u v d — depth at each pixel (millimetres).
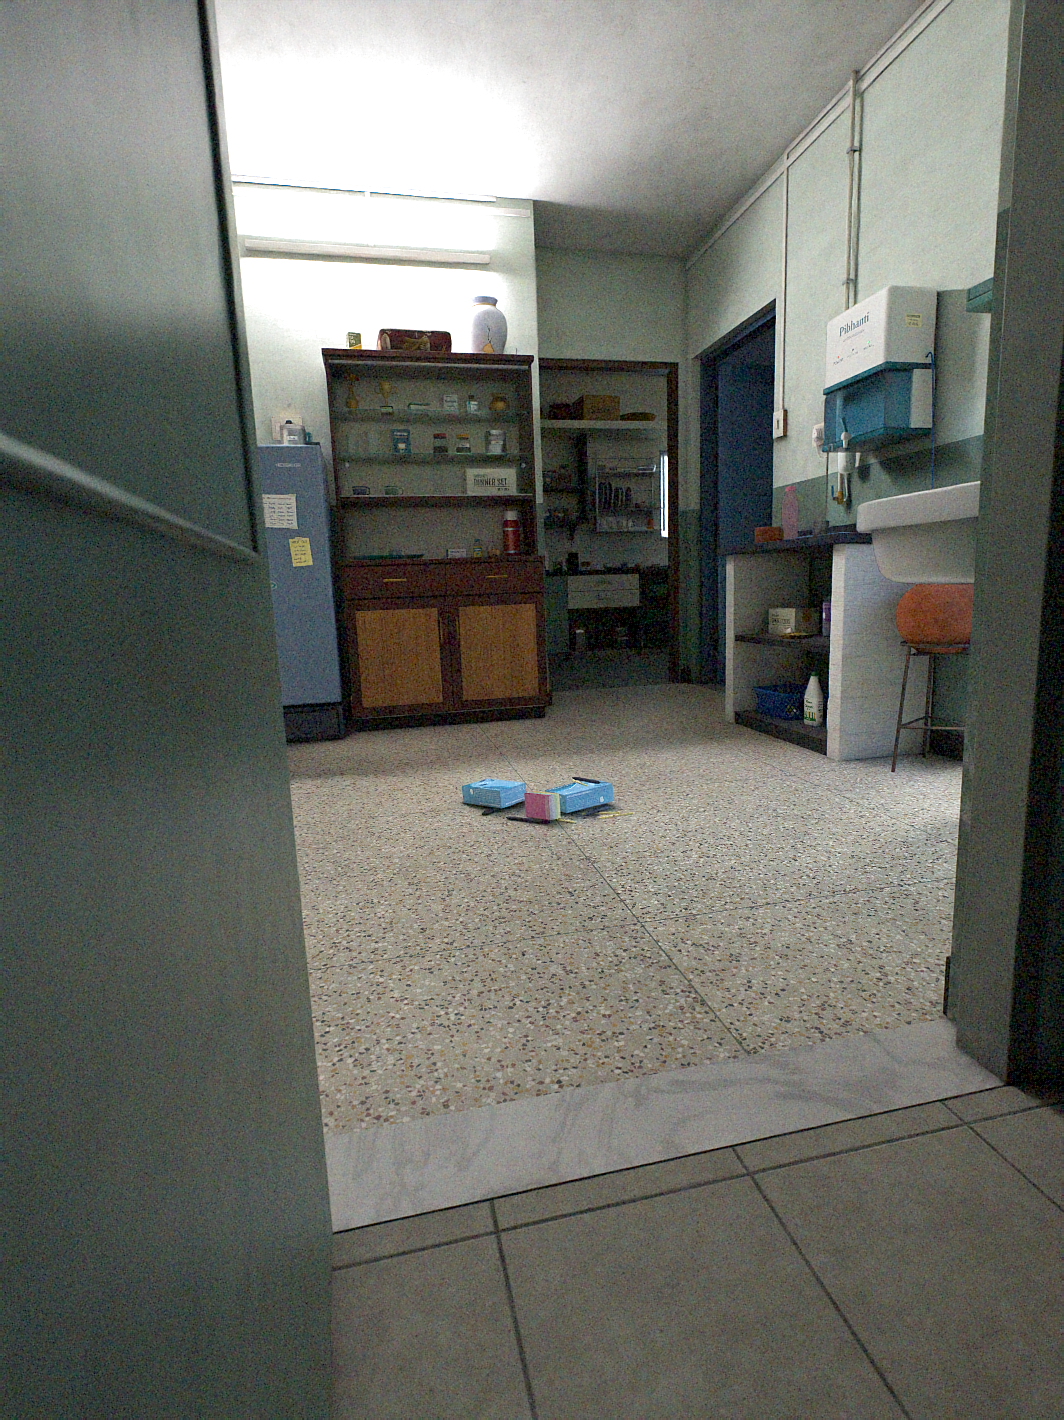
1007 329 908
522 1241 781
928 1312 690
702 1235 780
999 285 961
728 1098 988
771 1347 664
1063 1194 815
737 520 4773
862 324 2722
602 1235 784
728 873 1744
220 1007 308
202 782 308
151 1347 190
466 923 1533
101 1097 170
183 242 367
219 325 473
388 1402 630
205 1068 273
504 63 2831
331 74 2857
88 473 196
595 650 7051
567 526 7235
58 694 164
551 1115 969
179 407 324
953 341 2597
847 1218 794
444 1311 708
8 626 142
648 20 2641
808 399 3451
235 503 481
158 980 222
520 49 2761
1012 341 902
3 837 133
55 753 159
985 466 1003
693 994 1240
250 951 397
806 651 3588
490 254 3832
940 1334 670
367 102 3028
